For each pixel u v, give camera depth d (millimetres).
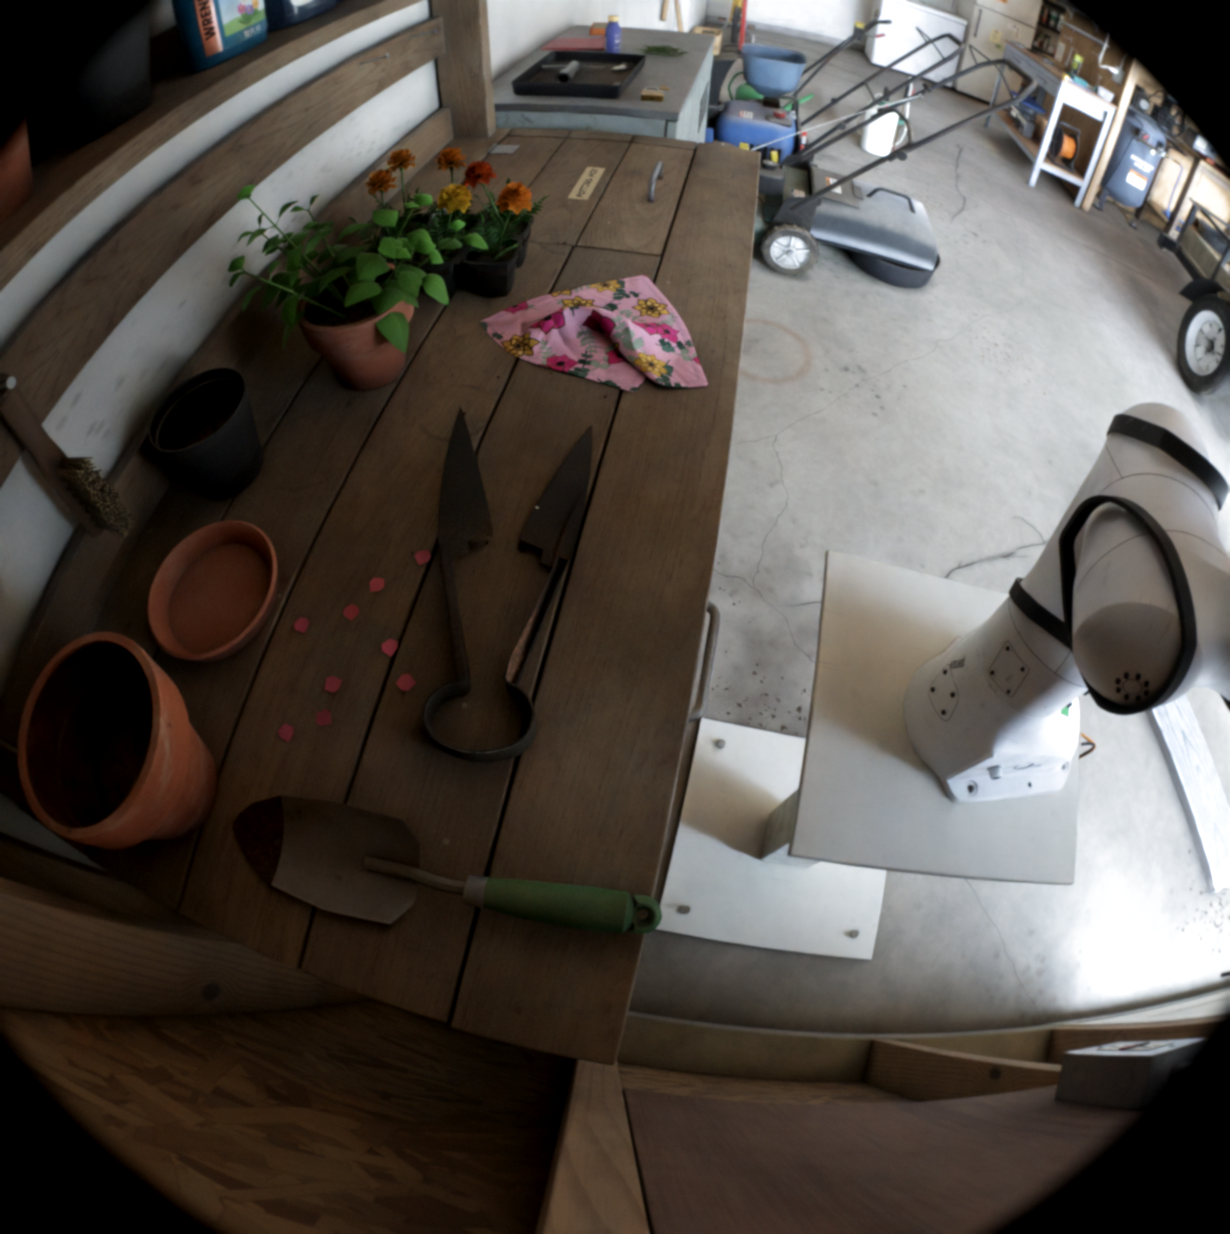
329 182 760
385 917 409
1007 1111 318
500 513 584
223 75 301
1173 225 2814
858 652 674
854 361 1997
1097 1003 1022
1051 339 2181
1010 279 2393
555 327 691
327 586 546
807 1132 316
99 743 414
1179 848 1190
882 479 1750
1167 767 1308
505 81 1124
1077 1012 1020
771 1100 747
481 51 858
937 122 3577
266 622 528
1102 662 308
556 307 730
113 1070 250
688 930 1181
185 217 496
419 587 551
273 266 505
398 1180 284
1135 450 343
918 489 1737
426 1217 241
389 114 832
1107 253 2765
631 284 755
